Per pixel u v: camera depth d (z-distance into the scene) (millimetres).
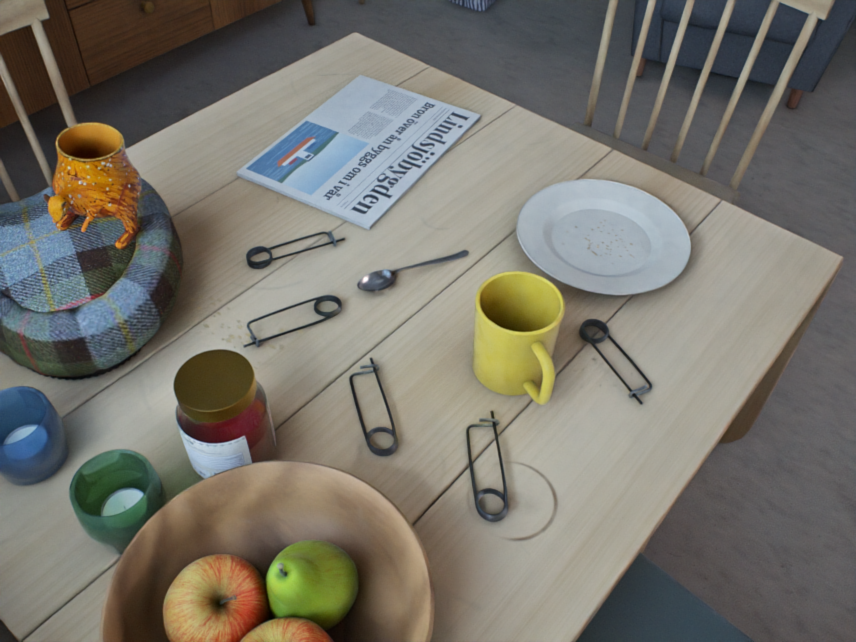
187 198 957
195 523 608
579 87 2566
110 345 715
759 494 1542
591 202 954
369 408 749
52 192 833
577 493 692
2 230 759
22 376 763
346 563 578
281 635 529
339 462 707
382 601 597
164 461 703
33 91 2051
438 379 775
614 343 810
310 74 1161
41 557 636
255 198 960
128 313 714
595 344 812
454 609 618
